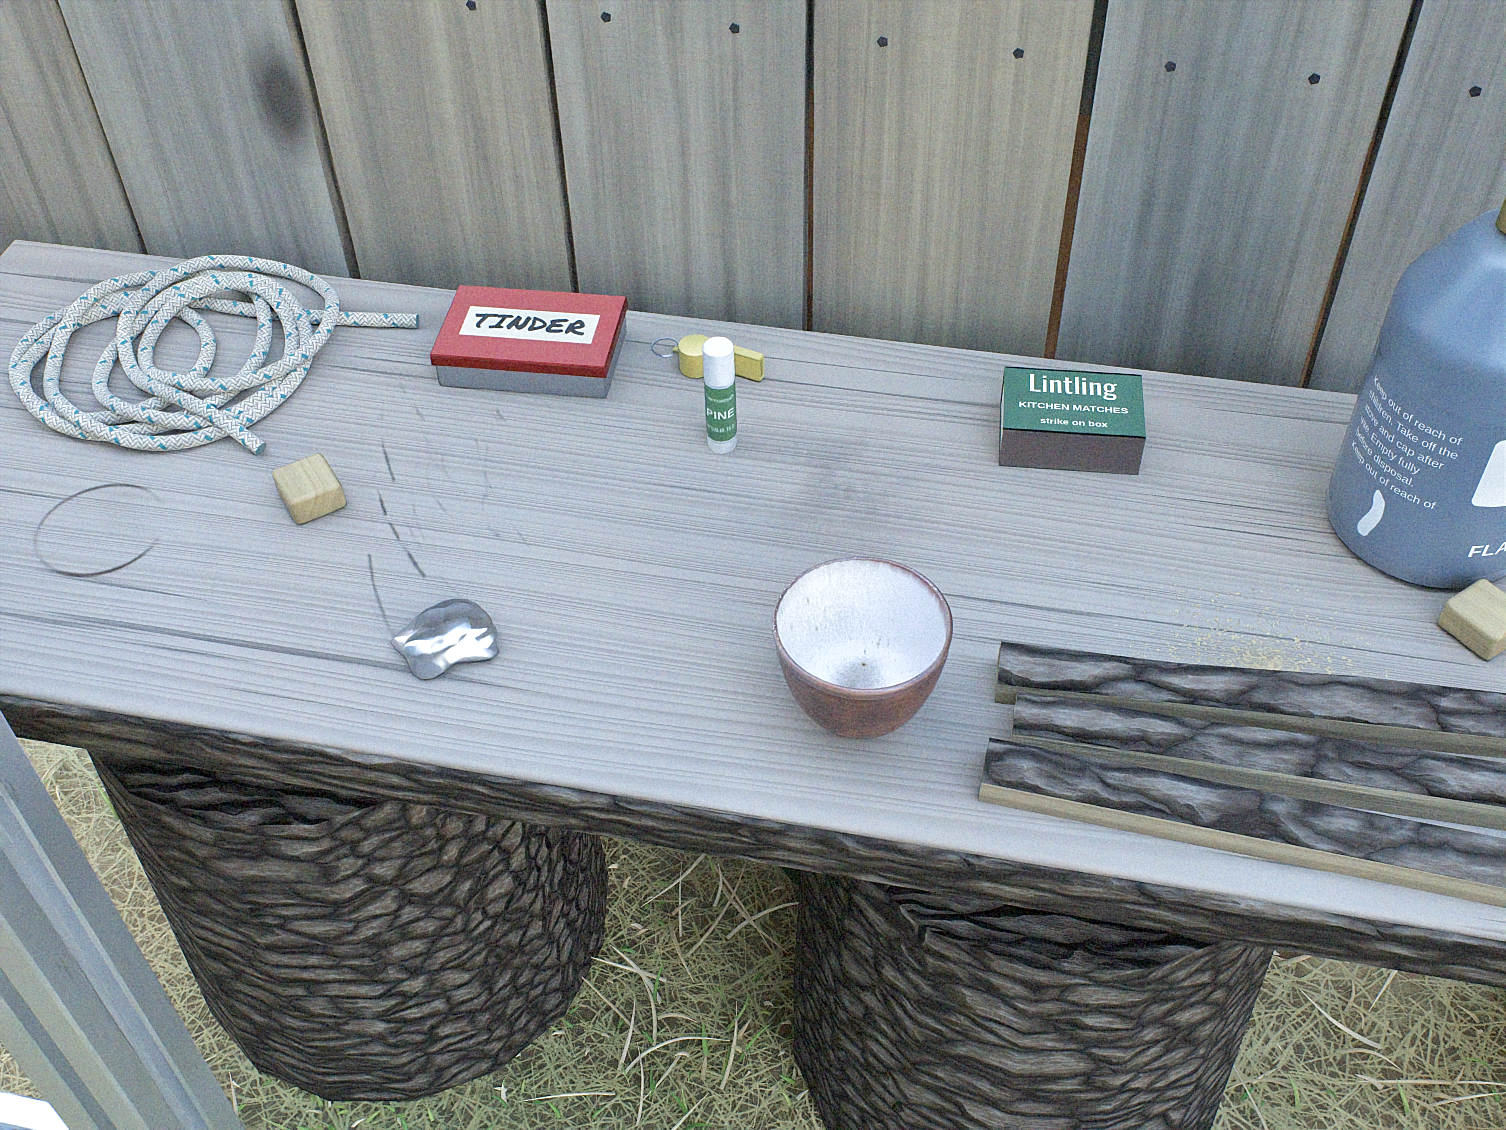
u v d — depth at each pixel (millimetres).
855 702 676
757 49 872
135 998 697
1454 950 664
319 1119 1083
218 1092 791
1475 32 786
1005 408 838
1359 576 788
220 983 1022
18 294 966
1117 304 942
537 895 1025
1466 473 723
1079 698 729
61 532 828
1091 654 731
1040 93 855
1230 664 752
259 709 746
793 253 965
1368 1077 1075
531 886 1012
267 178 1009
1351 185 856
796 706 741
